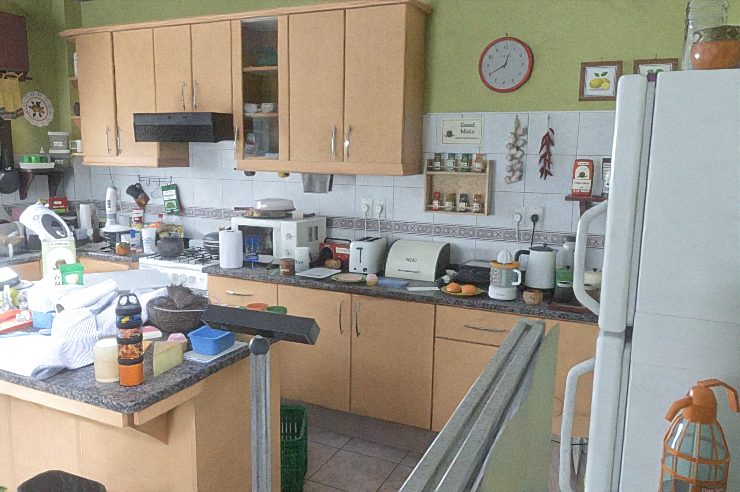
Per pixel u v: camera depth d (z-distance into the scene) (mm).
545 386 653
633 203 1089
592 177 2898
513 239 3200
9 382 1673
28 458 2130
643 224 1088
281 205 3809
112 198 3987
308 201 3719
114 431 1912
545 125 3049
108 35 3828
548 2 2969
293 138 3360
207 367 1732
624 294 1116
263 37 3673
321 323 3121
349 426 3211
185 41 3590
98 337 1706
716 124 1013
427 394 2913
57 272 2472
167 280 3062
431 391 2902
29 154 4182
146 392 1545
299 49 3265
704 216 1040
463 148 3249
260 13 3320
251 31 3588
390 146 3114
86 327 1862
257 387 813
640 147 1074
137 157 3915
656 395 1115
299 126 3333
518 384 541
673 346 1090
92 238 4144
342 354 3092
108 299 2088
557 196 3072
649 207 1076
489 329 2694
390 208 3486
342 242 3512
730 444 1072
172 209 4156
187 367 1727
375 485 2745
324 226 3630
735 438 1068
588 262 3052
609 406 1154
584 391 2586
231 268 3377
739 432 1063
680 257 1065
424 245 3230
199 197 4088
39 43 4188
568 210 3059
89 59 3941
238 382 1931
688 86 1023
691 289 1065
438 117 3286
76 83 4095
